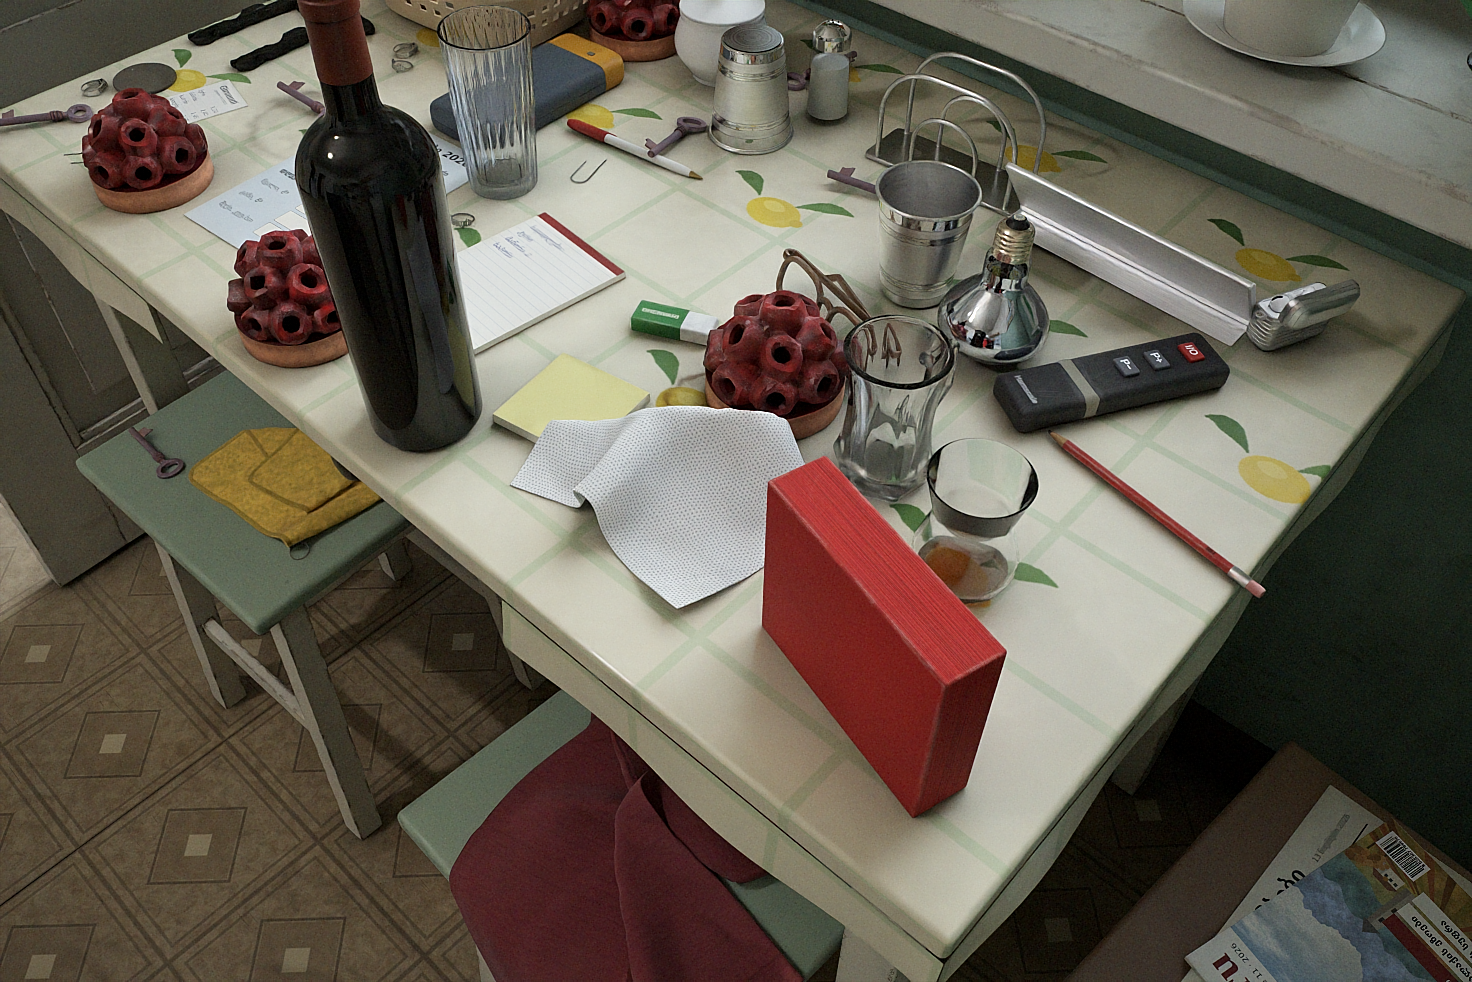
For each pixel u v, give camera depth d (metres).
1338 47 0.934
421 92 1.121
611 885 0.928
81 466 1.225
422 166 0.671
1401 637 1.179
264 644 1.611
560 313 0.906
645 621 0.717
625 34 1.142
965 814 0.634
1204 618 0.722
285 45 1.166
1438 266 0.956
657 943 0.887
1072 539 0.762
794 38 1.196
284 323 0.847
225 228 0.974
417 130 0.675
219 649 1.468
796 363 0.782
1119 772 1.461
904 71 1.154
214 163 1.040
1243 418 0.837
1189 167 1.060
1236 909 0.915
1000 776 0.650
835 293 0.886
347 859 1.409
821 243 0.968
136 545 1.725
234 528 1.169
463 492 0.784
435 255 0.708
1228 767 1.460
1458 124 0.876
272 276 0.829
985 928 0.640
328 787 1.471
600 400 0.832
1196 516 0.776
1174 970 0.889
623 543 0.753
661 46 1.155
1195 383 0.840
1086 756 0.658
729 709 0.676
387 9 1.232
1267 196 1.024
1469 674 1.147
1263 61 0.934
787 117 1.055
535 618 0.730
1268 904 0.914
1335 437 0.826
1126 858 1.418
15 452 1.505
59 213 0.991
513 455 0.807
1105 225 0.908
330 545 1.156
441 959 1.331
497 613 1.456
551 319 0.902
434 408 0.780
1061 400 0.818
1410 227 0.955
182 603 1.394
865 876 0.612
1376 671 1.224
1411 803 1.288
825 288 0.929
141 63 1.146
